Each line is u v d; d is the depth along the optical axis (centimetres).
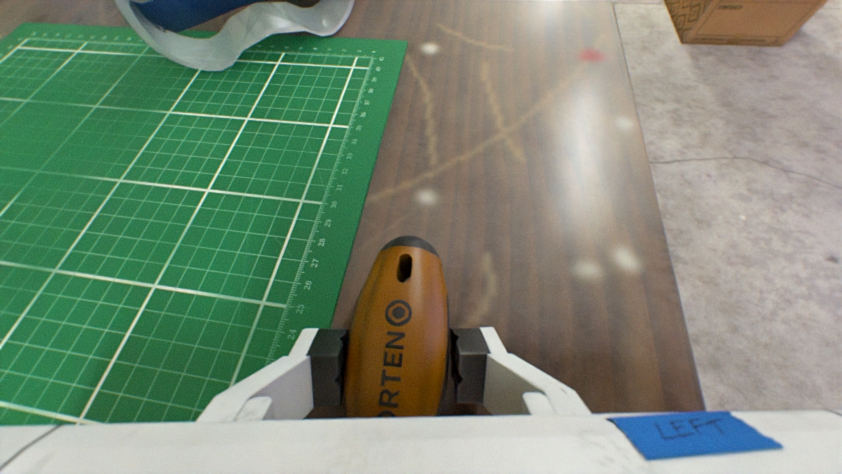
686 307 99.4
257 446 5.2
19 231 15.1
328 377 9.3
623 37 163.5
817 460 5.2
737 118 134.2
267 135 17.2
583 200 14.7
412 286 10.0
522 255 13.6
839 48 151.1
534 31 20.9
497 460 5.1
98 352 12.2
